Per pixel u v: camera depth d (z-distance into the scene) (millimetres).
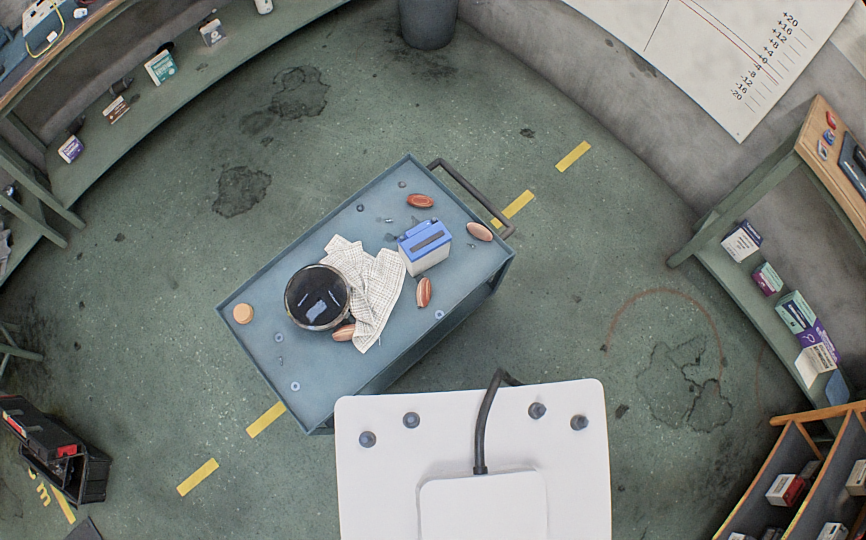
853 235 821
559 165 1834
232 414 1475
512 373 1542
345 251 1186
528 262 1684
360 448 668
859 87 751
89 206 1770
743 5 935
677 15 1175
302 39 2103
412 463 661
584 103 1914
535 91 1978
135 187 1800
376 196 1254
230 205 1761
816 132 839
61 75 1523
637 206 1776
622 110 1750
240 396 1499
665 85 1464
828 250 1199
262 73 2020
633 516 1348
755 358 1542
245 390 1507
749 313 1407
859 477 811
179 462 1400
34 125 1567
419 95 1956
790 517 1144
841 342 1317
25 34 941
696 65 1259
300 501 1377
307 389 1072
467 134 1881
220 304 1114
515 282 1656
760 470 1246
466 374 1541
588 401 694
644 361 1551
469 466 660
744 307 1416
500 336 1587
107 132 1682
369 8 2189
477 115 1918
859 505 821
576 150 1864
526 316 1613
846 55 732
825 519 828
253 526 1334
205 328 1582
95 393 1470
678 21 1190
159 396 1484
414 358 1410
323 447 1447
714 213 1550
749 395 1489
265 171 1816
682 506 1348
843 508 830
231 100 1962
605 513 627
